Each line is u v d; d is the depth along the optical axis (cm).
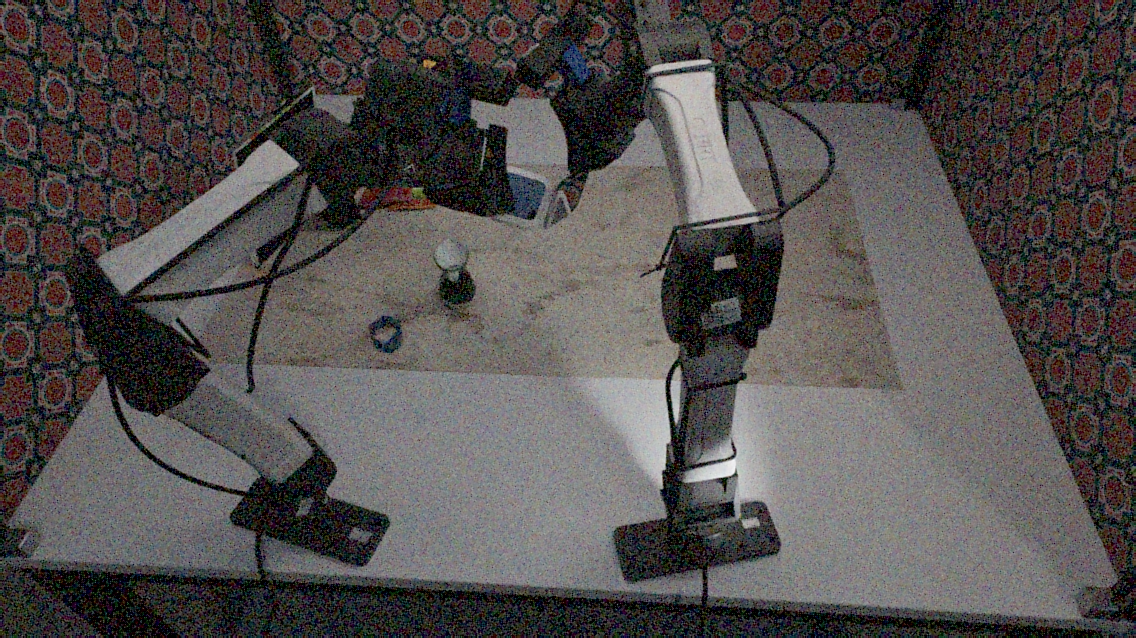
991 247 126.7
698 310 67.5
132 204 122.2
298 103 124.1
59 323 107.8
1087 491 98.1
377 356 118.2
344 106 169.3
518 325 122.0
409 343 119.9
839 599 90.5
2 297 98.2
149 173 126.2
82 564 96.7
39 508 101.6
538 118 164.2
